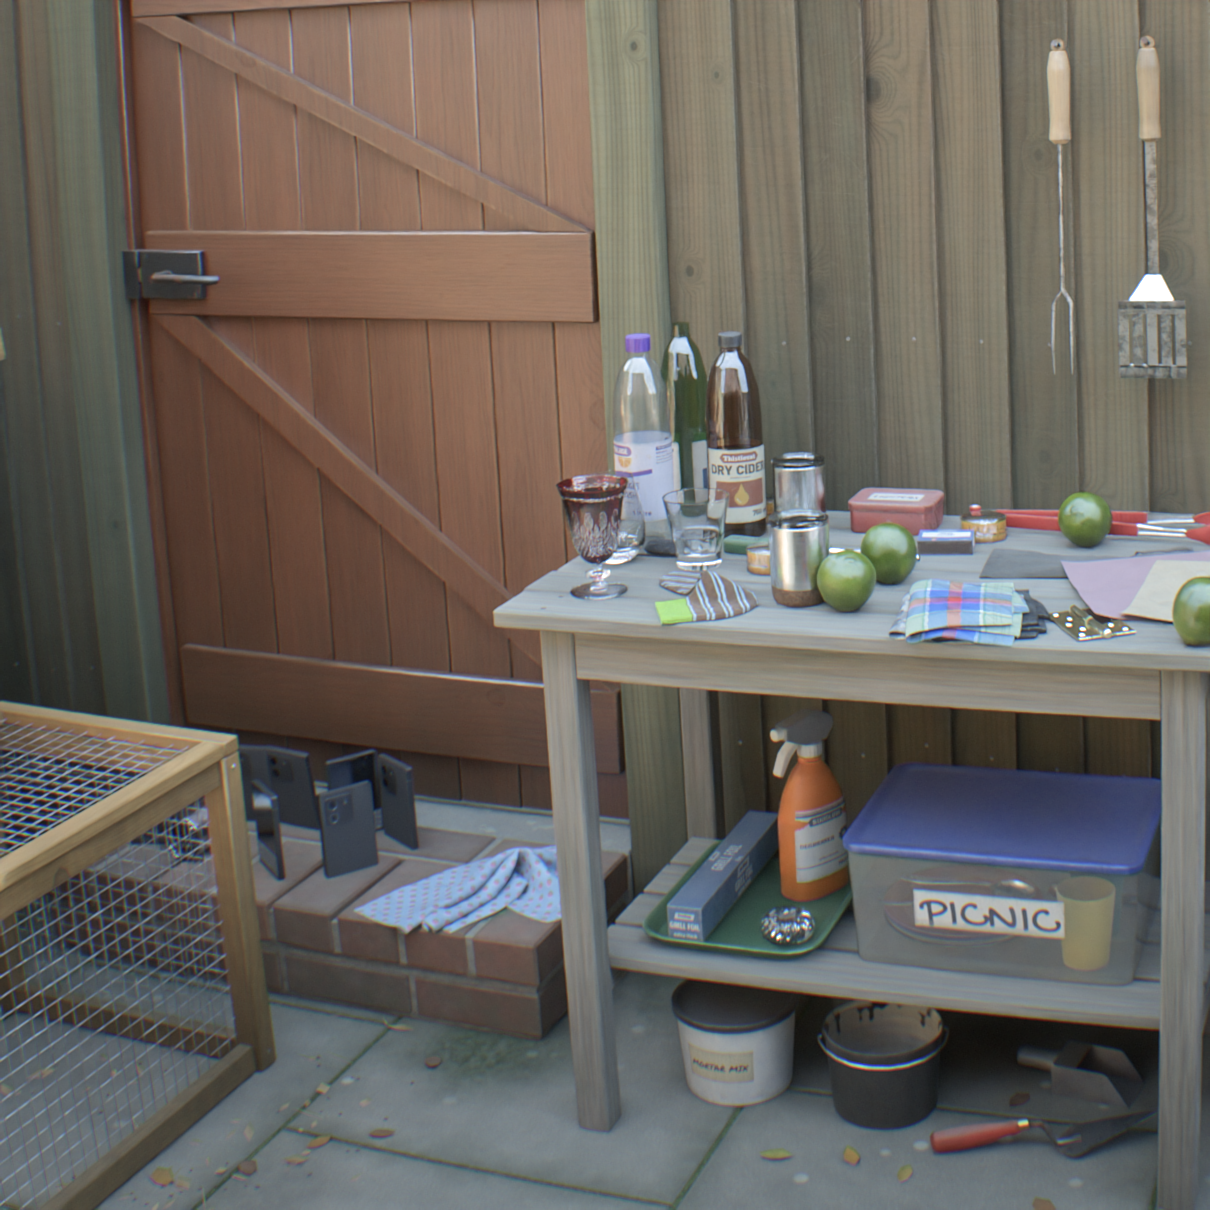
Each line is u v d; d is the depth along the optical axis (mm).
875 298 2690
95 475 3102
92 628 3164
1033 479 2639
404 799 2872
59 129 3061
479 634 2992
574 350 2895
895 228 2666
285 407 3040
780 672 2198
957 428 2667
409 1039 2575
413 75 2940
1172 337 2562
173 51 3072
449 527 2991
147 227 3119
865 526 2563
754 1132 2326
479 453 2962
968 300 2643
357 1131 2329
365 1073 2478
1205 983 2221
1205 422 2552
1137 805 2377
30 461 3175
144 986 2717
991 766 2691
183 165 3085
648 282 2759
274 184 3033
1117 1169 2203
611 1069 2343
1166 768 2064
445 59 2918
